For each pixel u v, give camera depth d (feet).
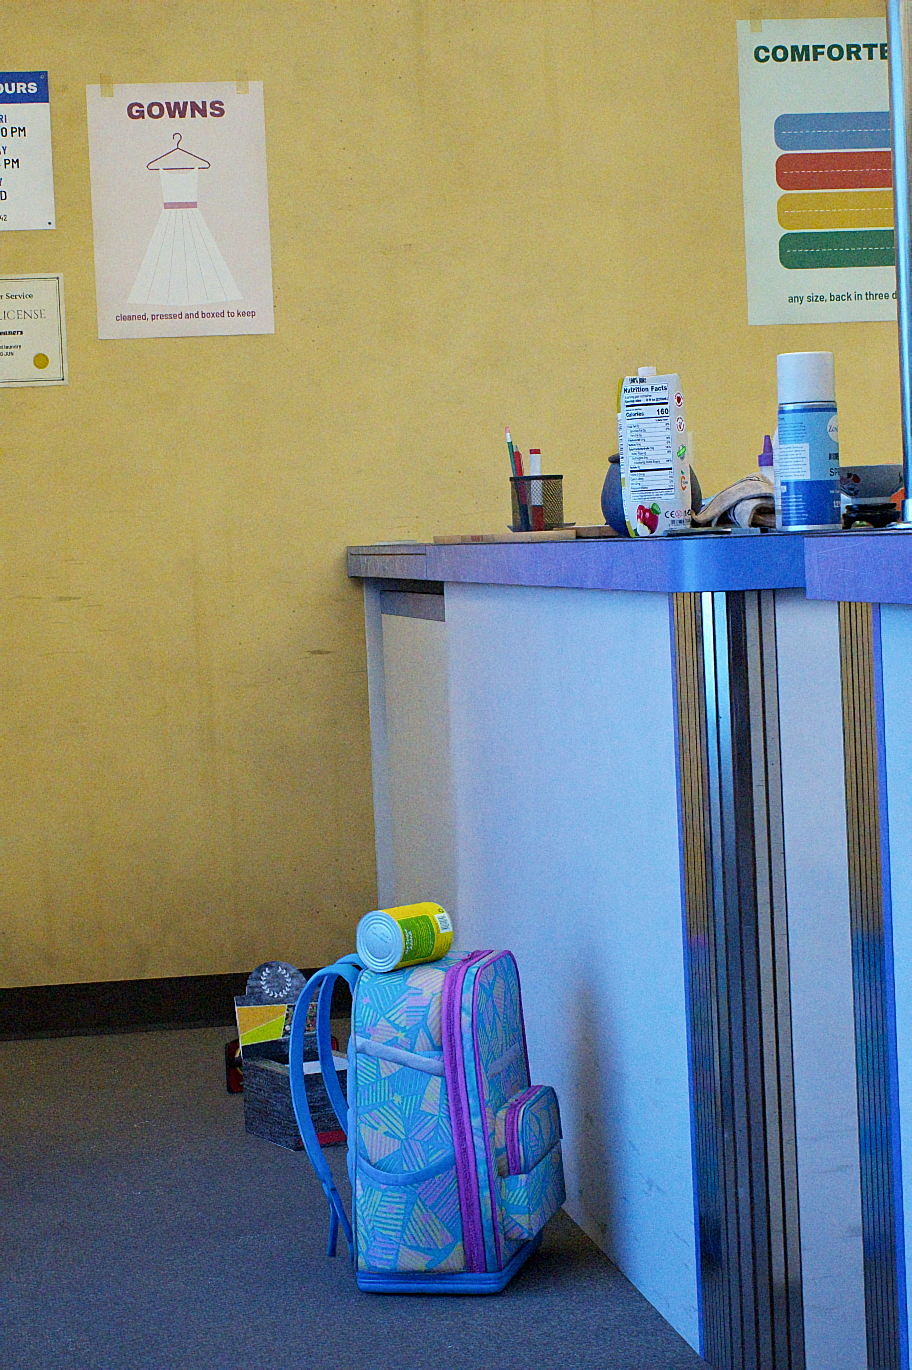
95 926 20.219
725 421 20.717
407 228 20.350
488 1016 12.910
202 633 20.251
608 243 20.553
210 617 20.254
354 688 20.413
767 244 20.707
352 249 20.301
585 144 20.505
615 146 20.535
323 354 20.299
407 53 20.306
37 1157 16.221
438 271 20.391
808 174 20.730
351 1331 12.374
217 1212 14.689
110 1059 19.234
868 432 20.866
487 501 20.498
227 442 20.228
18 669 20.082
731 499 12.365
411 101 20.322
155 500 20.172
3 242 19.964
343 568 20.372
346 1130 13.557
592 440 20.587
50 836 20.154
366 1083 12.828
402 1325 12.432
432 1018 12.760
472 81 20.377
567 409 20.554
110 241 20.059
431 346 20.403
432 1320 12.490
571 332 20.539
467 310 20.430
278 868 20.384
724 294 20.683
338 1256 13.677
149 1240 14.160
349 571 20.267
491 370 20.469
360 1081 12.837
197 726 20.269
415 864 19.382
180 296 20.140
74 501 20.095
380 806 20.402
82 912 20.203
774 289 20.726
